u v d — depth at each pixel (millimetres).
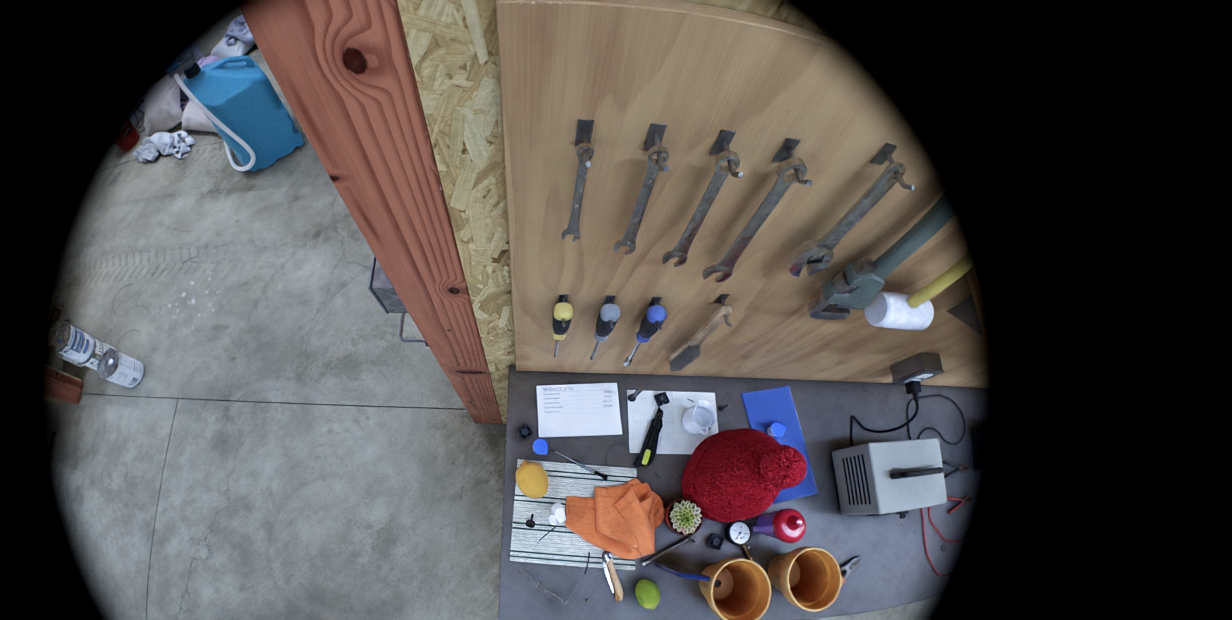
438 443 1969
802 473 716
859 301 557
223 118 2046
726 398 1084
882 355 884
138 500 1904
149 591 1777
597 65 317
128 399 2059
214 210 2397
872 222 465
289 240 2310
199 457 1965
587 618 943
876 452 887
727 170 380
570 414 1074
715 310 731
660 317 683
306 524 1872
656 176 397
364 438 1981
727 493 838
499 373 1208
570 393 1089
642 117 364
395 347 2109
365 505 1894
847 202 439
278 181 2441
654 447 1036
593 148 372
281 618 1754
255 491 1916
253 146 2297
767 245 537
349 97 372
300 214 2360
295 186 2423
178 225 2378
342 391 2049
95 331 2187
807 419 1064
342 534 1858
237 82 1959
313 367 2087
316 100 373
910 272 556
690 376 1103
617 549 963
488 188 495
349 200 519
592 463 1044
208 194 2438
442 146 433
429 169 467
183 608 1759
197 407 2039
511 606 954
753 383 1094
